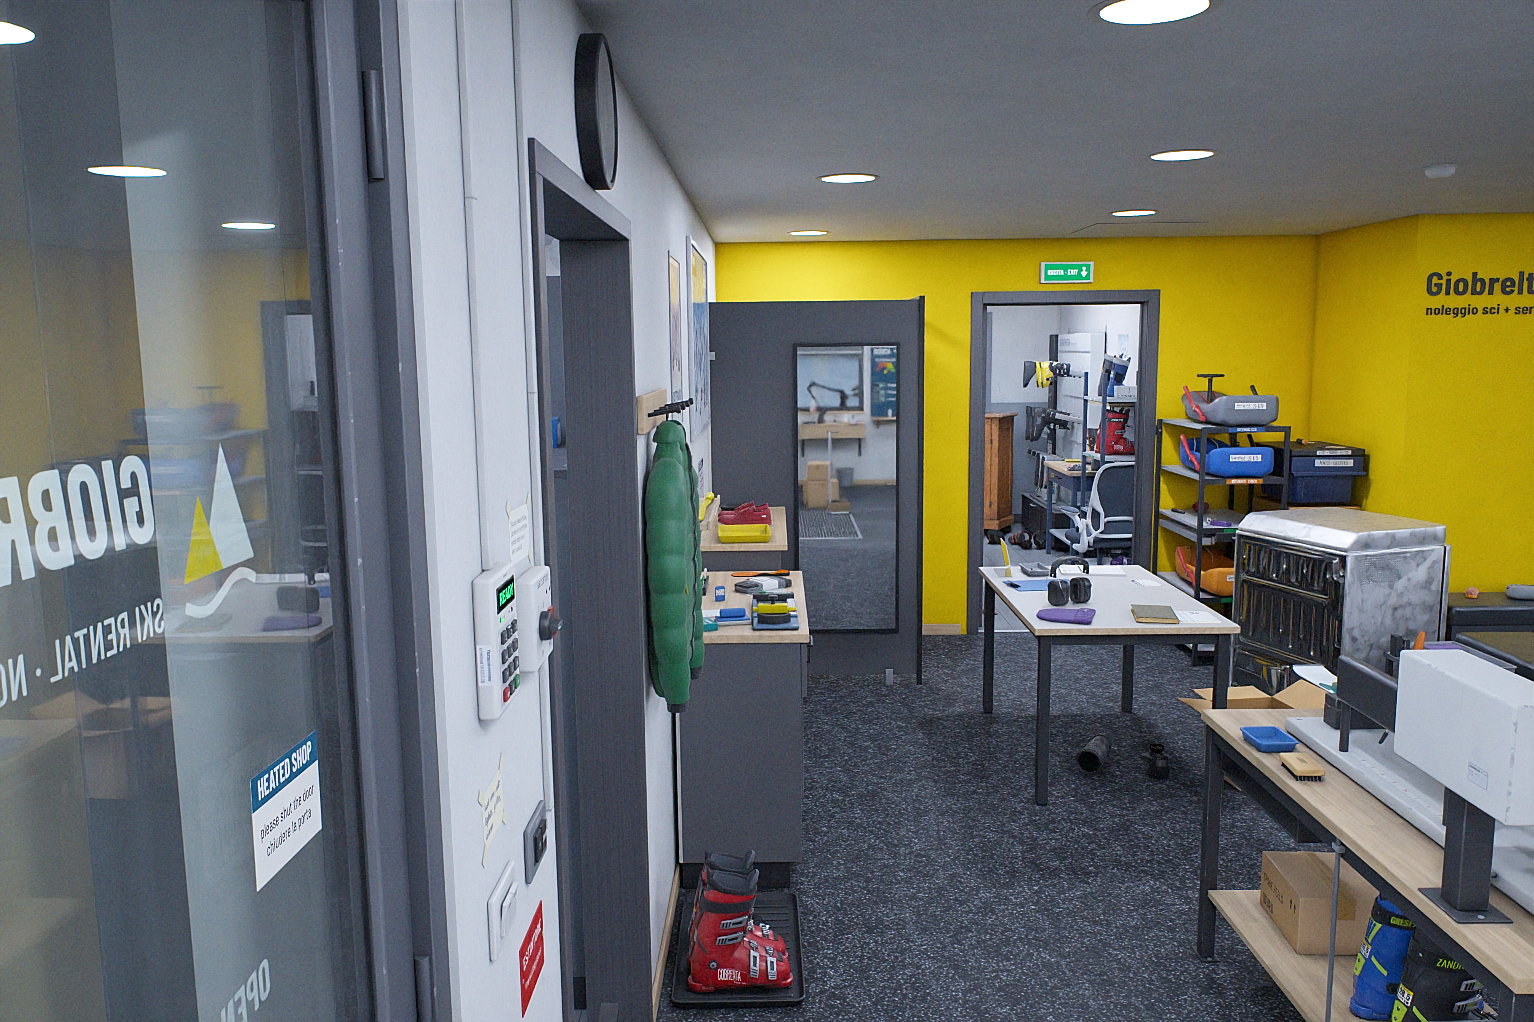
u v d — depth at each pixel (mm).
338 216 1061
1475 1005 2561
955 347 7262
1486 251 6058
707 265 5991
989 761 5224
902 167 4237
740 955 3343
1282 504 6577
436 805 1273
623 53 2551
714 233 6603
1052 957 3550
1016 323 11846
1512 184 4914
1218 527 6629
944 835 4442
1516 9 2295
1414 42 2540
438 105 1274
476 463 1419
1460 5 2262
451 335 1315
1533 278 6069
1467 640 5339
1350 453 6534
